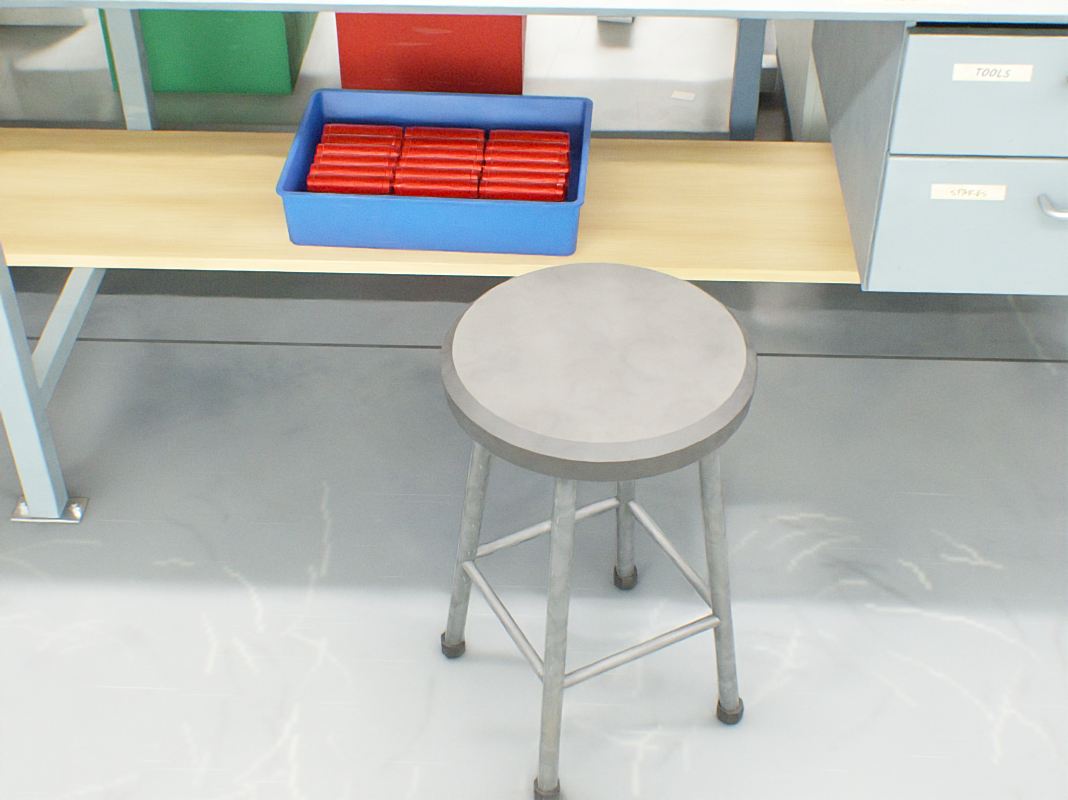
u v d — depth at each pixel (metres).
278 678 1.818
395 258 2.125
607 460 1.391
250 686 1.809
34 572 1.950
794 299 2.389
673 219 2.197
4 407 1.900
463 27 2.529
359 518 2.023
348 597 1.916
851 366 2.262
